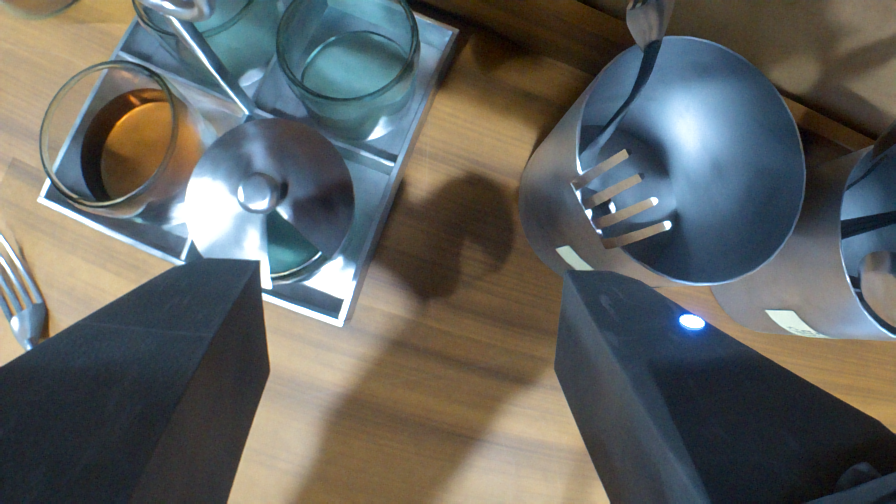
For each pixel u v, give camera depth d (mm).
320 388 225
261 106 230
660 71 252
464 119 295
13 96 182
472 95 300
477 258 278
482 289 275
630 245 315
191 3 128
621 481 75
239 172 178
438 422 245
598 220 153
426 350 254
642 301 102
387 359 244
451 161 286
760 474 60
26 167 180
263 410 210
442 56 267
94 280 187
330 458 217
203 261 78
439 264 269
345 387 231
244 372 72
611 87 260
